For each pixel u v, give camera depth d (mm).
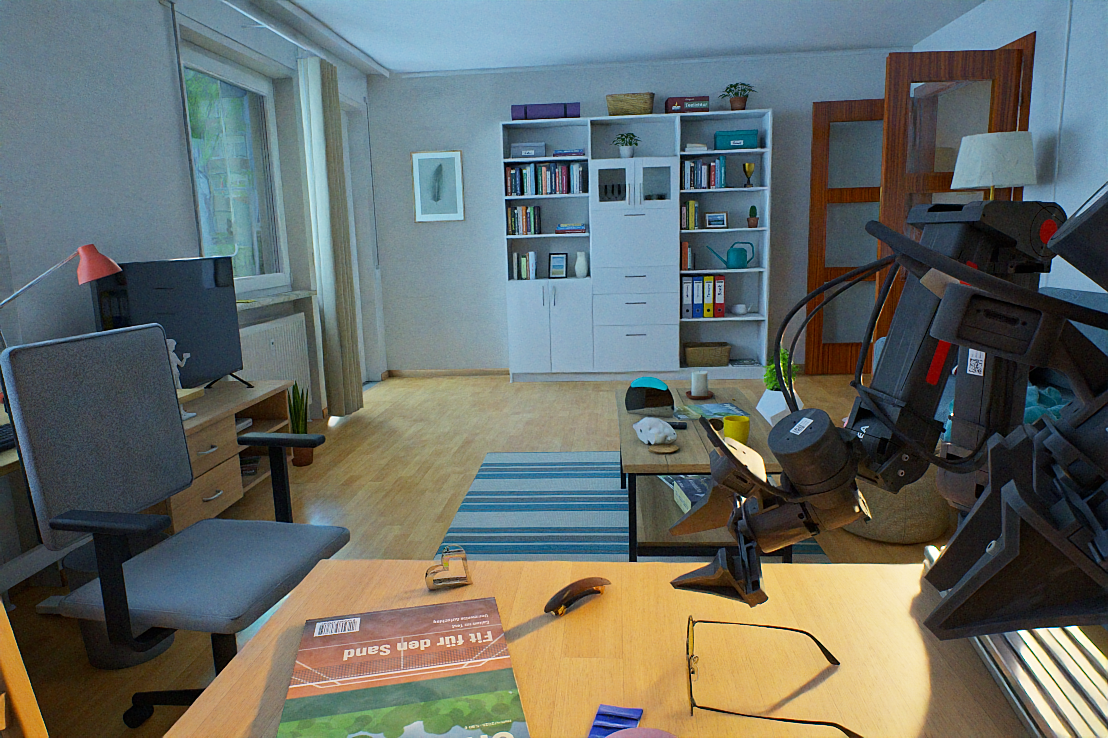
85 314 2709
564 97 5746
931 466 2648
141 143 3045
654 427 2440
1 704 835
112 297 2544
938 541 2717
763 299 5660
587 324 5701
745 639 755
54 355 1541
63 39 2621
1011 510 291
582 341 5728
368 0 4029
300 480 3634
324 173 4412
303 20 4358
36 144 2491
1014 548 297
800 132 5645
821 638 753
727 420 2367
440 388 5722
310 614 833
